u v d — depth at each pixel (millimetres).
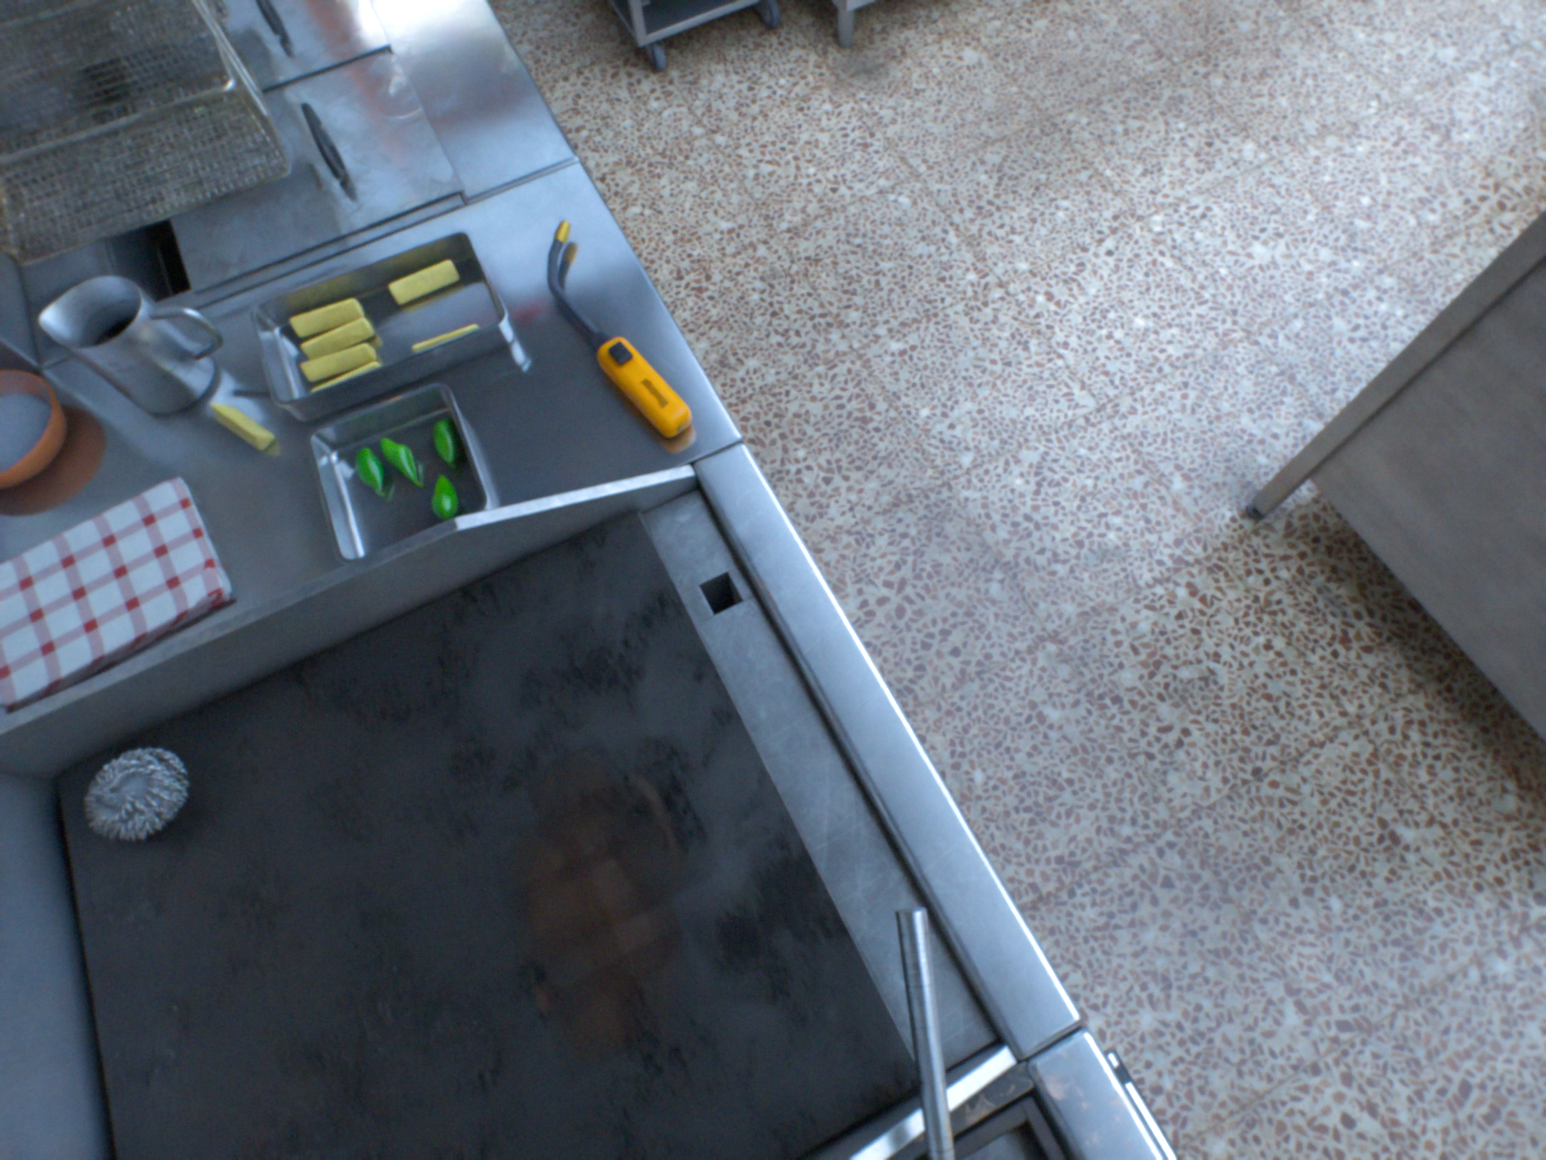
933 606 1731
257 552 848
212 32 878
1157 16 2375
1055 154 2194
